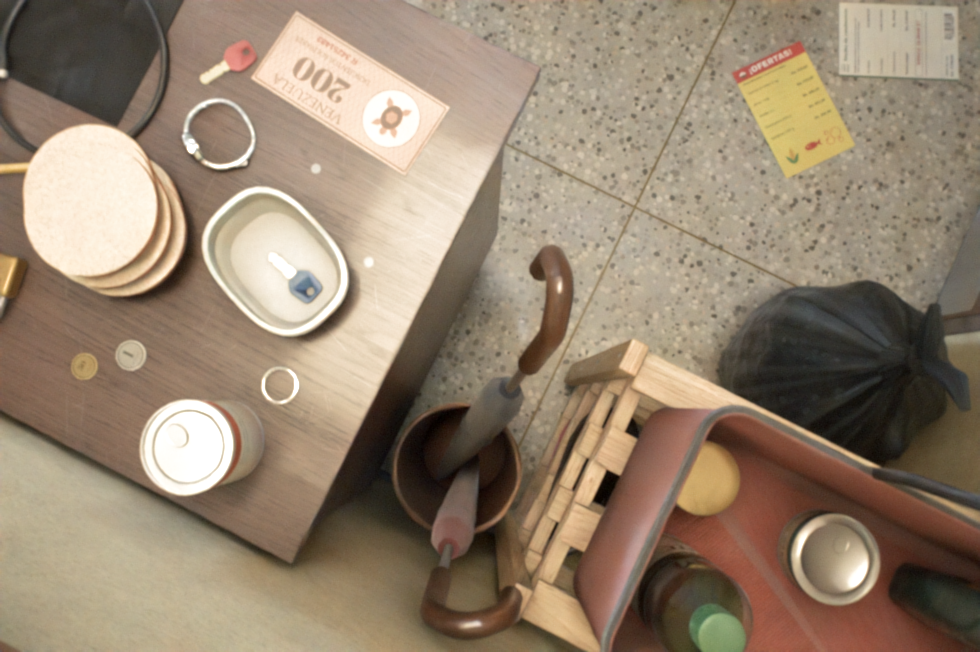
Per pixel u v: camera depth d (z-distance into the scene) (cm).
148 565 53.8
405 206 69.5
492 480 144.9
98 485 64.2
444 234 69.3
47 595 43.3
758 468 86.4
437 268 69.0
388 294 68.8
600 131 152.1
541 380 147.7
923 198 150.4
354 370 68.2
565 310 66.0
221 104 70.5
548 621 85.5
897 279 149.0
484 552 119.5
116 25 71.1
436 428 145.9
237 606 54.5
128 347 68.3
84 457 69.4
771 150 151.5
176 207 66.0
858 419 113.4
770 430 64.3
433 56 70.8
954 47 153.0
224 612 52.5
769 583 85.3
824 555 82.0
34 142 70.4
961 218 150.0
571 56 153.6
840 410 113.9
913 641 84.6
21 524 50.2
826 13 154.0
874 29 153.5
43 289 69.1
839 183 150.8
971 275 140.3
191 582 54.6
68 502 57.6
